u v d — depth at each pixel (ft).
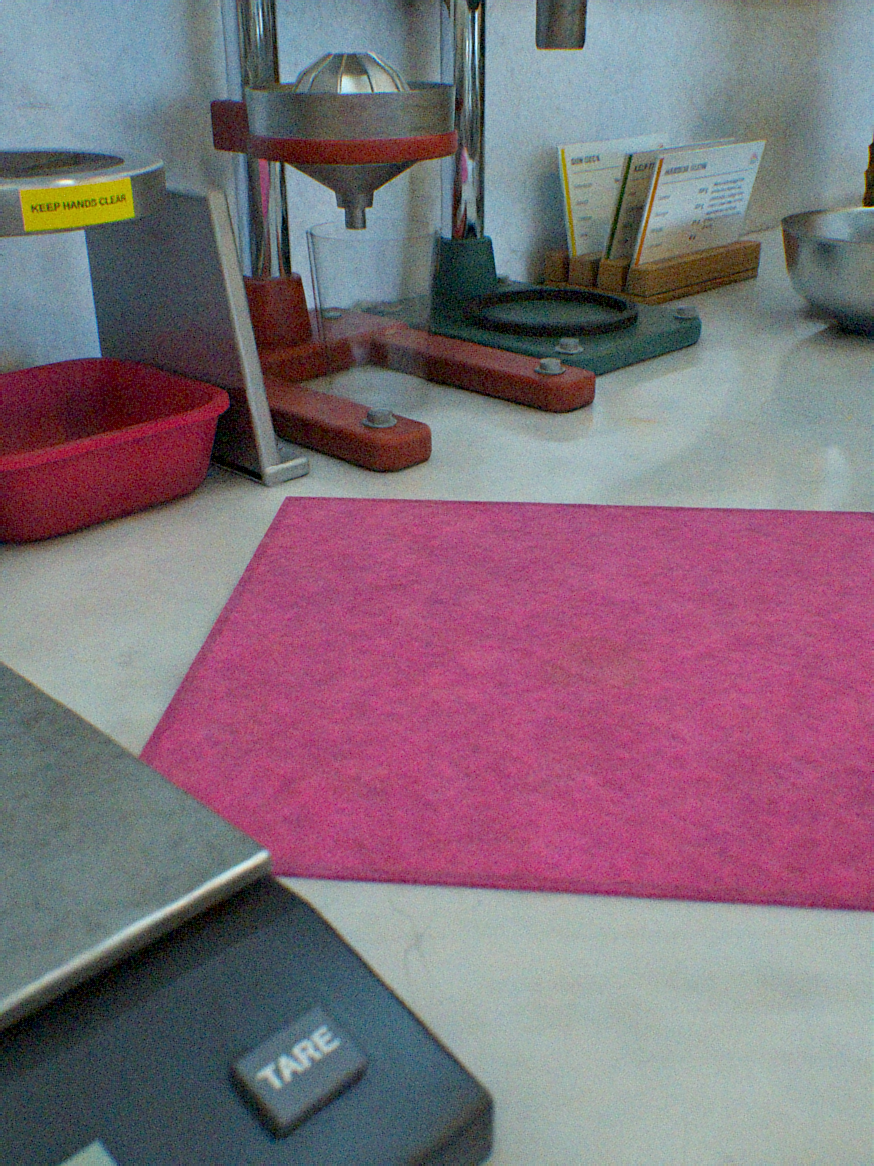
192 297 1.897
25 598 1.562
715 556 1.650
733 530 1.732
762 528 1.738
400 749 1.224
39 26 2.167
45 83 2.206
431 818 1.119
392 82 2.093
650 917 1.004
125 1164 0.682
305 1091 0.722
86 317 2.404
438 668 1.374
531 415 2.253
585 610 1.504
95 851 0.849
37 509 1.679
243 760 1.208
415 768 1.193
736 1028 0.895
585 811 1.127
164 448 1.787
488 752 1.218
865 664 1.375
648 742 1.232
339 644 1.428
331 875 1.048
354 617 1.492
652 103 3.477
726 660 1.386
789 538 1.704
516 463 2.015
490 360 2.385
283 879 1.052
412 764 1.199
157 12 2.319
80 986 0.776
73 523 1.733
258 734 1.251
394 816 1.122
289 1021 0.772
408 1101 0.745
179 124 2.423
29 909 0.794
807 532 1.723
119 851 0.848
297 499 1.855
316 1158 0.706
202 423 1.819
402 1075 0.758
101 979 0.782
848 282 2.639
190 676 1.362
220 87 2.464
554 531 1.732
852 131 4.337
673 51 3.474
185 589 1.583
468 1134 0.745
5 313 2.282
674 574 1.598
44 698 1.039
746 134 3.865
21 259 2.273
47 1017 0.752
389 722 1.271
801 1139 0.807
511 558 1.649
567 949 0.971
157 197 1.722
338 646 1.424
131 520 1.800
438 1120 0.739
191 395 1.929
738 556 1.649
